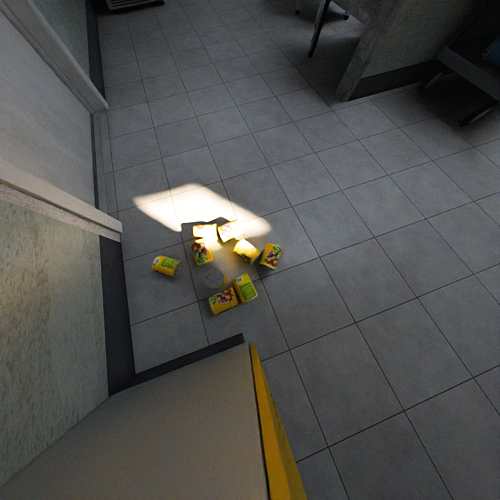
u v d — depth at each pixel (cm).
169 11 130.2
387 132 78.2
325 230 61.7
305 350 48.6
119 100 92.5
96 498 14.7
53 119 61.5
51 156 55.1
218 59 104.2
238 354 35.1
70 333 34.9
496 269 55.1
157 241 62.0
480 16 69.2
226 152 76.6
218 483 12.4
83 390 33.6
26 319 28.9
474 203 63.8
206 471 13.6
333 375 46.3
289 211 64.9
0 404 23.1
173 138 80.8
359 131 78.9
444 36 72.0
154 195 69.4
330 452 41.0
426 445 40.9
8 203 32.1
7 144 43.2
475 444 40.7
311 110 85.1
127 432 22.4
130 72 101.9
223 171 72.8
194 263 58.7
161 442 18.5
